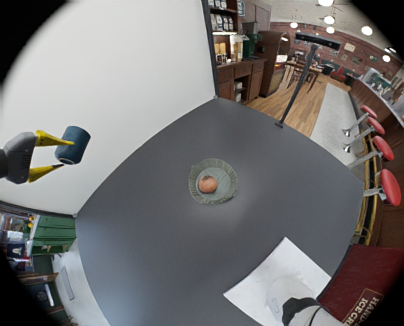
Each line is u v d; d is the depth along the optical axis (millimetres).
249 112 597
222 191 386
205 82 600
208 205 371
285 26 2555
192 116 667
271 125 514
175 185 433
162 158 523
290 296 112
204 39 347
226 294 195
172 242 319
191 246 305
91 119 303
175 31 249
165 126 662
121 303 165
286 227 278
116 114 384
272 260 229
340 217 226
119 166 569
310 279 153
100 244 326
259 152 443
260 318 118
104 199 463
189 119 654
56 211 296
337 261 149
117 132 447
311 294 90
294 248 230
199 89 618
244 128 530
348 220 205
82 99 222
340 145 1017
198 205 377
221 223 332
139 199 427
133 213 396
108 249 313
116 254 300
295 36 133
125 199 440
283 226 283
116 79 276
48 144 72
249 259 253
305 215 279
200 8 181
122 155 557
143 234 344
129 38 179
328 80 2657
